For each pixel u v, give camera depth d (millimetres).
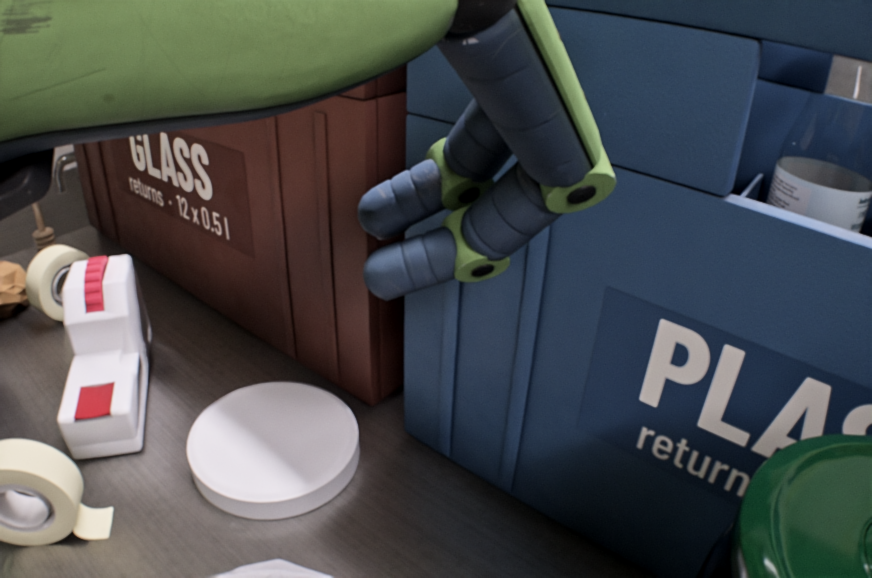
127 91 57
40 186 66
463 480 319
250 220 368
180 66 57
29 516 259
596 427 249
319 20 60
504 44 81
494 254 148
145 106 60
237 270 401
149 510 288
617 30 183
